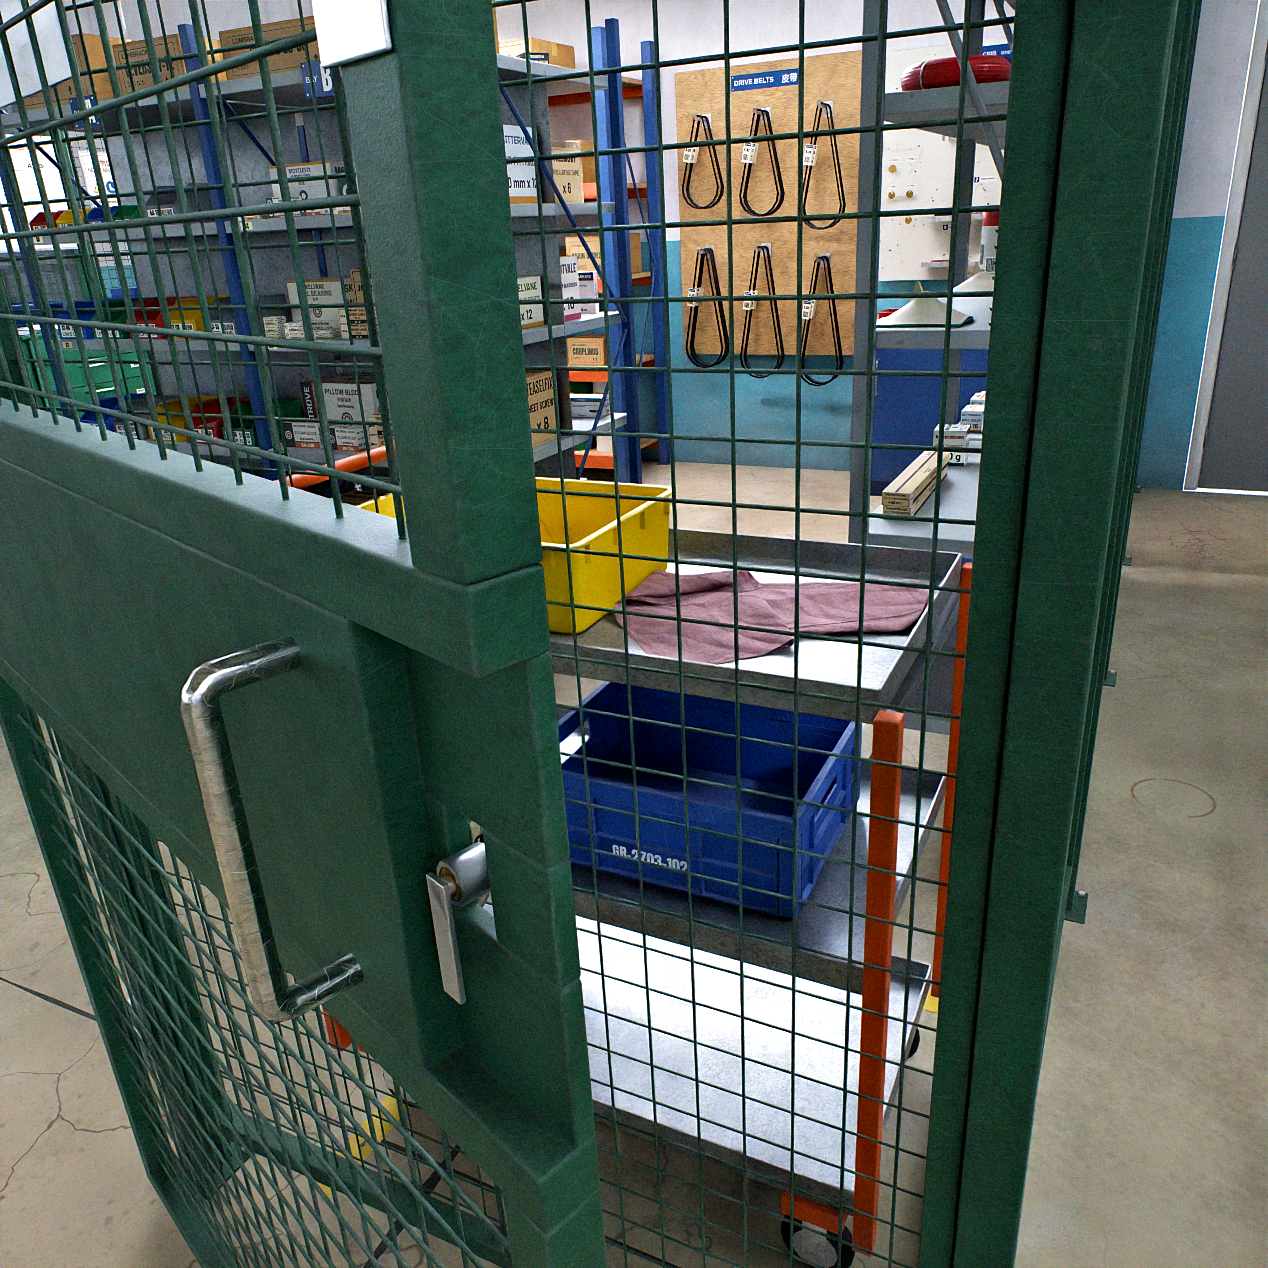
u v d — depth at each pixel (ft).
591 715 5.017
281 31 9.553
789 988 3.016
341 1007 1.856
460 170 0.973
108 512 1.990
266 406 1.457
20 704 3.843
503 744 1.283
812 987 5.349
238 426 11.789
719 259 17.490
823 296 2.241
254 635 1.607
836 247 16.568
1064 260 1.937
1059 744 2.288
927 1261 3.099
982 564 2.250
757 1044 5.000
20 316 2.196
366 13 0.908
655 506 4.511
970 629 2.317
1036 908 2.463
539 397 10.616
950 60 5.729
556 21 17.423
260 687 1.659
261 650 1.462
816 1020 5.129
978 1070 2.715
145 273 13.035
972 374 2.162
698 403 18.823
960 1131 2.859
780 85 16.046
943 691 7.061
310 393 11.447
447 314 1.001
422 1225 2.092
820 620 4.065
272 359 12.616
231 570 1.595
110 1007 4.382
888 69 15.307
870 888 3.415
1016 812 2.395
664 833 4.204
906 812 4.778
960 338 6.098
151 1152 4.690
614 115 10.938
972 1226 2.924
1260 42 13.446
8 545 2.781
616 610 2.796
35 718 3.629
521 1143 1.500
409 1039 1.645
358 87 0.964
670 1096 4.731
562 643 3.723
